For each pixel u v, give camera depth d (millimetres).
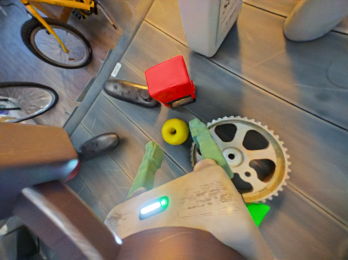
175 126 191
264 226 184
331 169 167
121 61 282
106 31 1478
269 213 183
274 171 165
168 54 247
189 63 232
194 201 54
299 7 162
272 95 189
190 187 61
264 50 196
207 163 85
